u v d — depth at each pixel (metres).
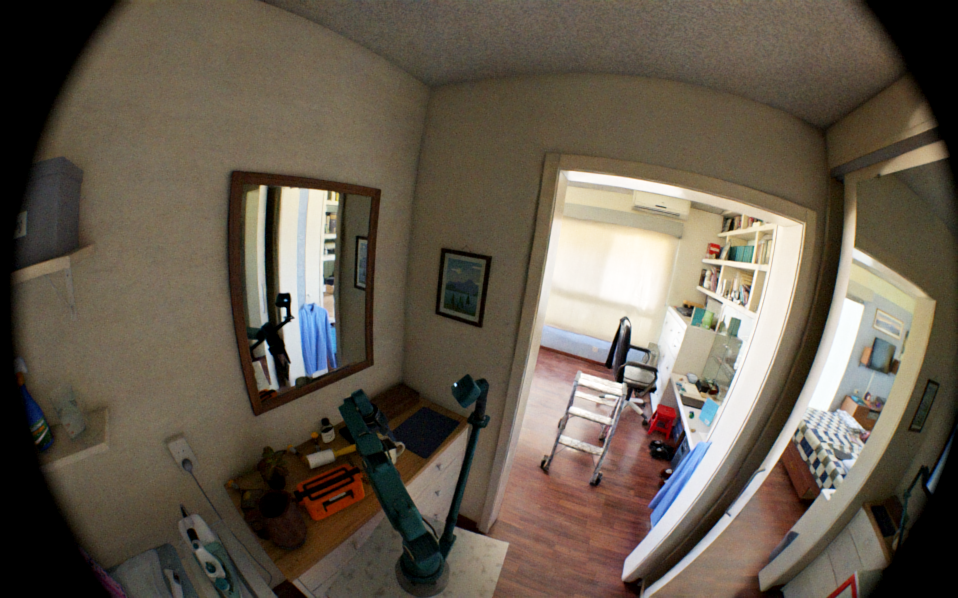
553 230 1.001
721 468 0.773
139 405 0.323
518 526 1.490
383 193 1.052
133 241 0.295
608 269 3.878
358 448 0.571
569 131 0.877
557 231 1.060
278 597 0.630
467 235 1.132
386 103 0.906
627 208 3.628
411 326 1.357
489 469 1.303
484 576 0.552
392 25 0.594
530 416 2.761
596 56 0.674
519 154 0.975
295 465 0.779
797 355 0.606
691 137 0.692
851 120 0.235
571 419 2.765
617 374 2.670
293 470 0.754
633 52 0.593
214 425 0.558
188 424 0.472
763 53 0.316
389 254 1.176
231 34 0.306
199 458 0.491
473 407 1.271
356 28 0.583
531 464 2.090
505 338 1.133
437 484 1.122
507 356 1.143
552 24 0.559
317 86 0.635
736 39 0.333
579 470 2.042
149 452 0.325
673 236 3.370
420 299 1.301
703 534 0.800
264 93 0.496
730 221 2.707
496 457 1.249
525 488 1.831
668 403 2.677
